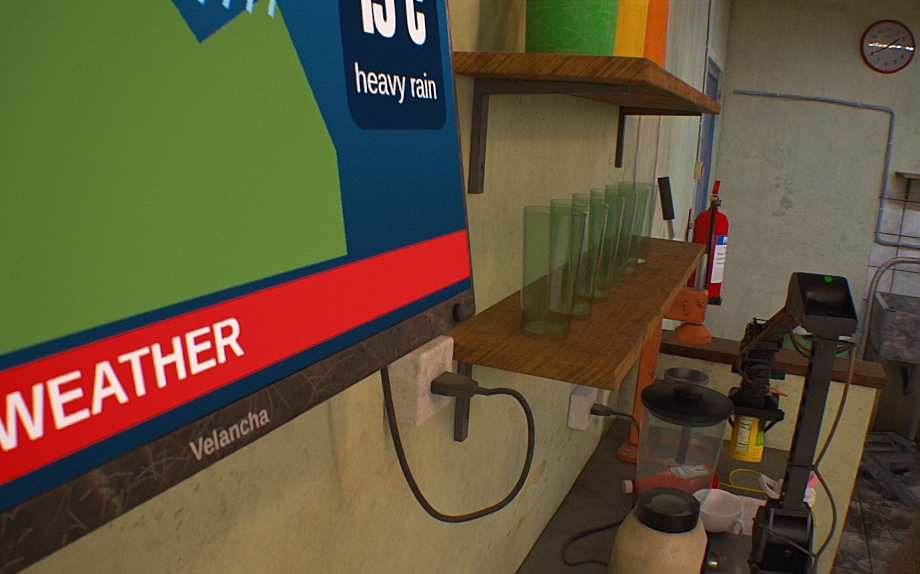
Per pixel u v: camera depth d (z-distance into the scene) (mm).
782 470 1674
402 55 453
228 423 310
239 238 317
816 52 3838
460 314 521
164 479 275
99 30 245
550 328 847
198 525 477
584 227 1340
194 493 470
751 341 1397
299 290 357
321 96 374
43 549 223
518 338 803
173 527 454
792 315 1109
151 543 436
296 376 355
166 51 275
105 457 248
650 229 2028
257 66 327
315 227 369
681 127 2442
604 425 1853
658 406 1086
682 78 2328
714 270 2957
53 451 228
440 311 501
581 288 1059
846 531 2980
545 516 1409
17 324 217
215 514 492
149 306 270
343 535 668
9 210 215
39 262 225
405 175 456
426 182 482
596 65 662
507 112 896
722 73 3817
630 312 938
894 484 2880
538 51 730
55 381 230
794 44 3881
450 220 515
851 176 3890
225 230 309
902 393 3973
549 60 679
